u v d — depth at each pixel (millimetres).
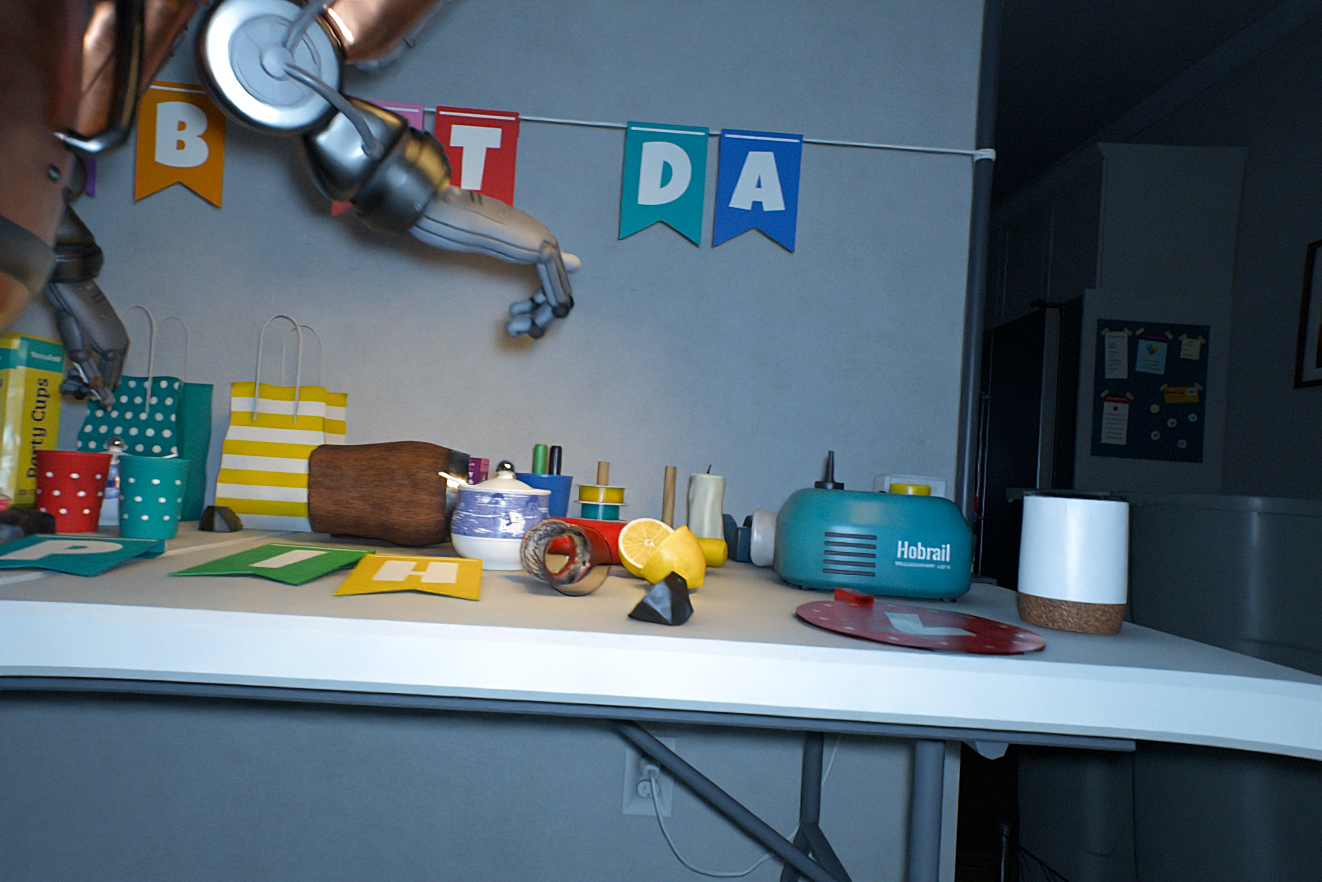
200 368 1282
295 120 421
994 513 4077
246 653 512
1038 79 4189
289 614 524
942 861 1295
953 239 1322
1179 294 3716
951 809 1297
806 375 1309
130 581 613
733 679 520
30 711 1261
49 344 1187
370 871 1268
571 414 1297
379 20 430
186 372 1213
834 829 1291
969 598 861
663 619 570
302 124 424
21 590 553
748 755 1290
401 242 1296
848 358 1312
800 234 1315
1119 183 3722
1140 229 3719
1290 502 1091
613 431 1298
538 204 1304
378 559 733
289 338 1287
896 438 1311
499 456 1292
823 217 1317
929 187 1323
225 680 516
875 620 628
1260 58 3777
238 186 1291
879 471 1309
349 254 1293
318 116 426
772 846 886
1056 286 4057
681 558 730
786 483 1304
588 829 1280
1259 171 3674
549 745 1282
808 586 825
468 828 1275
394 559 738
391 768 1274
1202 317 3713
